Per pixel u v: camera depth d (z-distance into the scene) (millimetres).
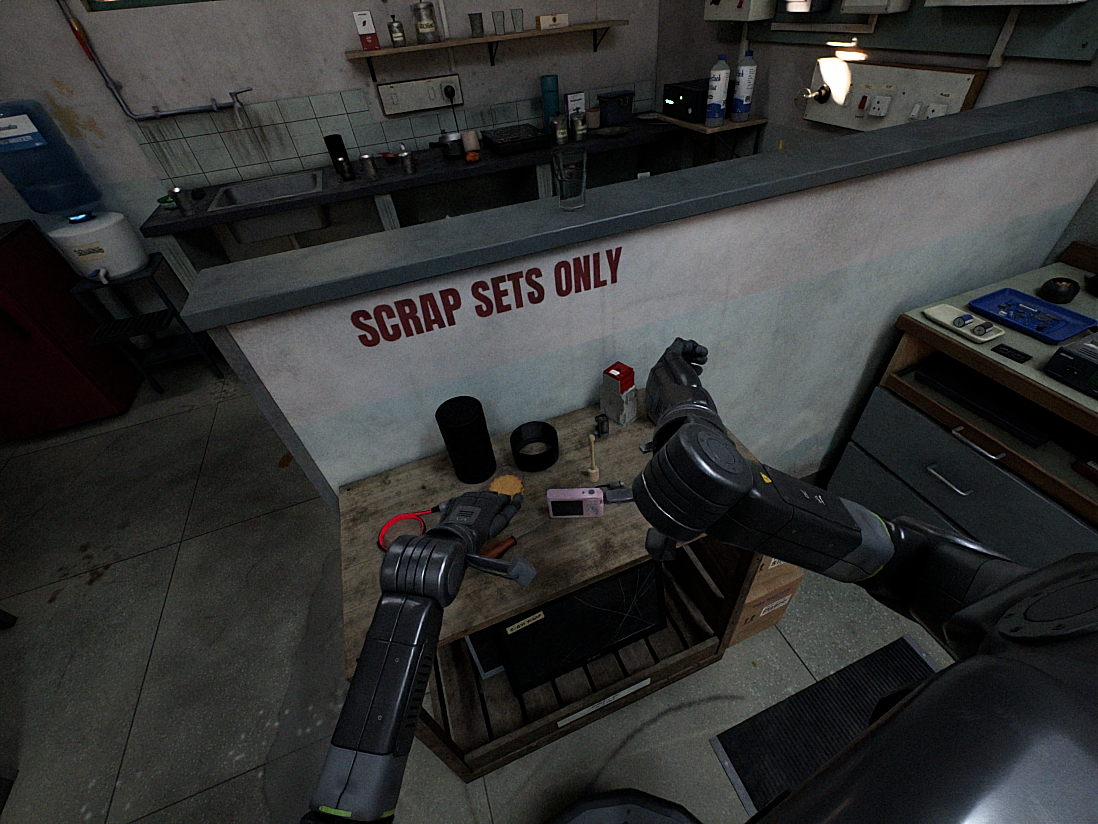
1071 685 143
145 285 2498
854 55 1688
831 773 111
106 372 2328
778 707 1230
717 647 1255
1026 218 1204
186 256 2065
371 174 2164
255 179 2364
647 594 1249
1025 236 1252
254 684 1374
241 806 1163
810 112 1862
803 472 1634
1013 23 1252
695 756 1168
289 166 2404
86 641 1511
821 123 1836
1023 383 980
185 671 1417
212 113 2176
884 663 1289
